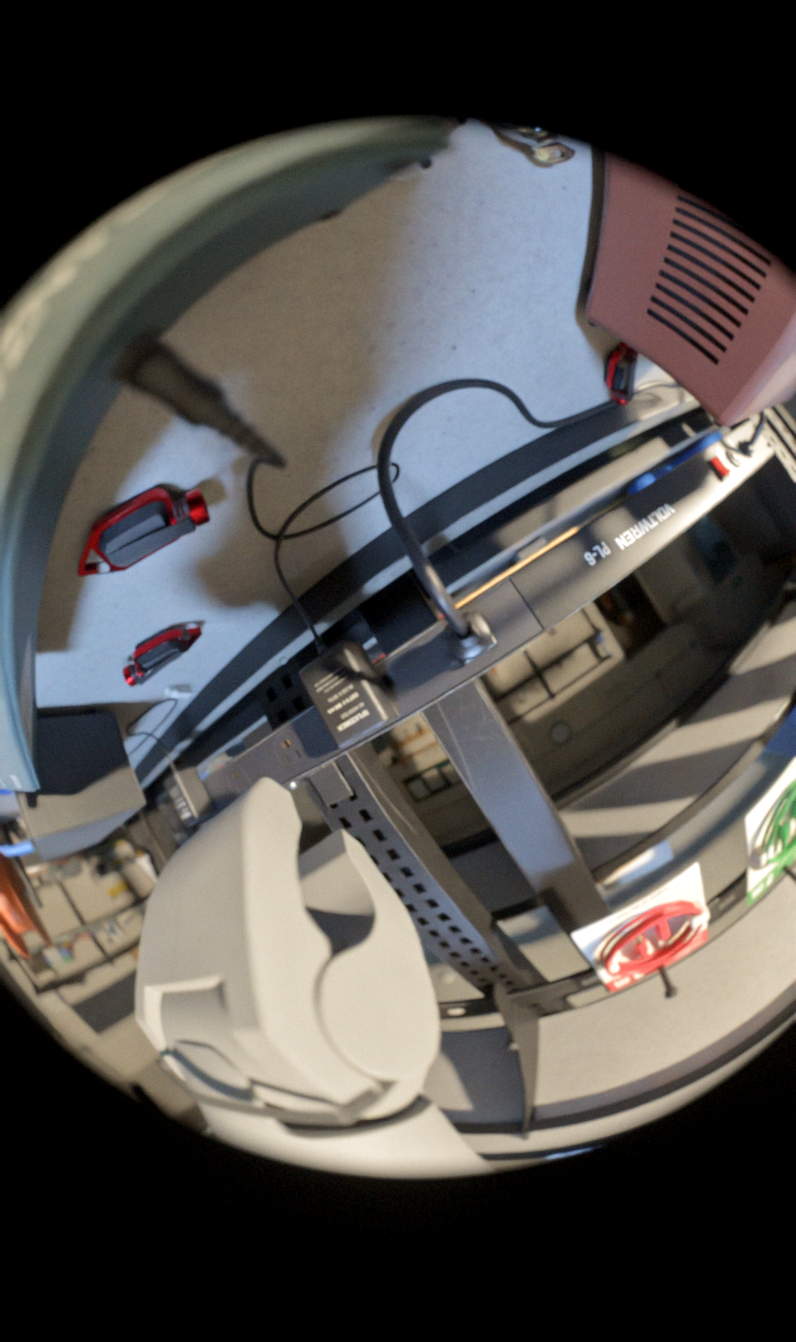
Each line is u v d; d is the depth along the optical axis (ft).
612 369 0.404
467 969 0.709
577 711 11.454
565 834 0.878
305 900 0.303
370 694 0.566
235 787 0.784
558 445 0.635
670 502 0.500
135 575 0.365
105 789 0.428
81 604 0.303
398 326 0.247
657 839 0.897
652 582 10.294
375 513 0.665
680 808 0.908
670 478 0.496
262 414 0.290
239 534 0.472
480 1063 0.375
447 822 12.650
